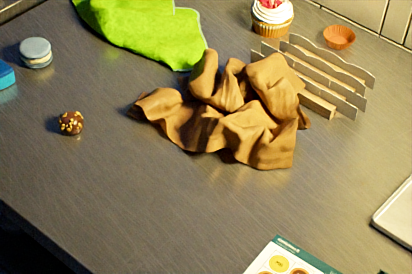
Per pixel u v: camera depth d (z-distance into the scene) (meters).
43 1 1.238
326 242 0.894
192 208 0.921
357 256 0.883
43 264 1.737
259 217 0.916
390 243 0.898
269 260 0.872
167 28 1.145
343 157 0.991
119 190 0.936
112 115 1.028
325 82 1.056
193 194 0.937
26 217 0.902
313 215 0.922
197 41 1.131
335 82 1.041
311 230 0.906
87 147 0.984
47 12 1.179
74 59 1.105
